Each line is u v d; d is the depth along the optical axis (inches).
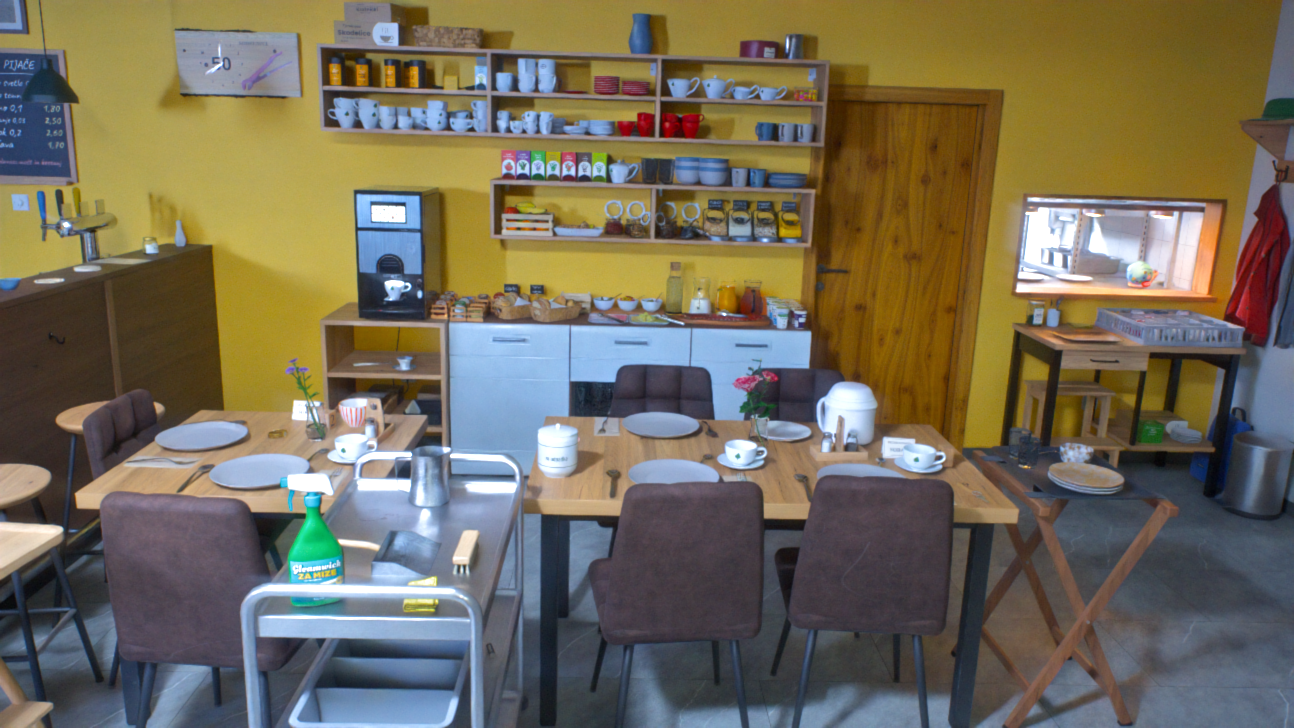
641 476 111.28
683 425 131.43
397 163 195.96
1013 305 205.74
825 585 103.30
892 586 102.69
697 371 143.63
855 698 120.86
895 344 211.70
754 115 195.25
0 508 101.54
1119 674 128.26
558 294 203.04
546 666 111.35
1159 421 199.96
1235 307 195.96
